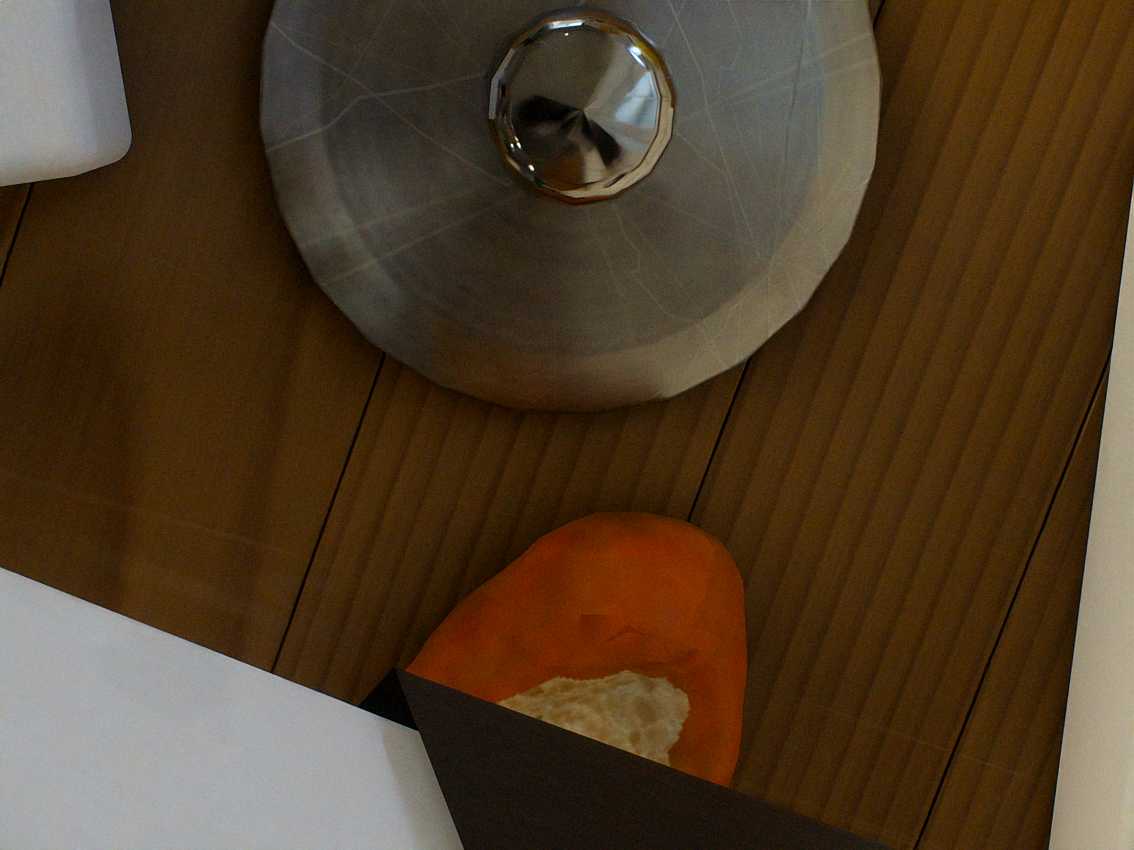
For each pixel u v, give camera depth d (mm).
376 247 256
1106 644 258
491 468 267
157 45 258
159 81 259
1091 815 259
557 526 269
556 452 267
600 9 239
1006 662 274
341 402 265
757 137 255
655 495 269
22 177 231
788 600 271
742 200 256
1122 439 259
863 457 269
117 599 268
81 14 234
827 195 258
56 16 228
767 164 256
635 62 235
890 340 267
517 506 268
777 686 273
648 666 247
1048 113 264
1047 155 265
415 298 257
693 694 251
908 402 268
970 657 273
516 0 251
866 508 270
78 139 230
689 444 268
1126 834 247
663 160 242
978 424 269
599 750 55
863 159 259
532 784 50
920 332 267
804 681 273
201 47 259
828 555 271
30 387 264
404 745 52
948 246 266
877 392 268
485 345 258
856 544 271
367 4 252
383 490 267
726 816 54
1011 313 267
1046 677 274
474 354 259
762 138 255
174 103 260
